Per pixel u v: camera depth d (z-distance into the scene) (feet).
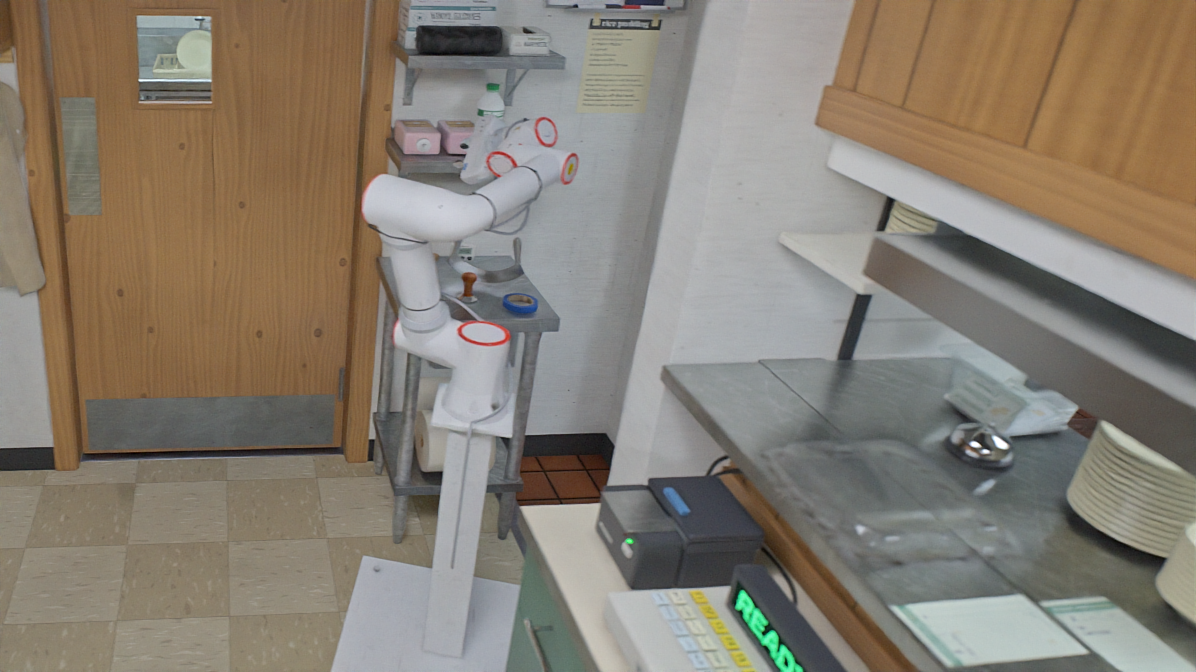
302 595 8.312
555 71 8.613
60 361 9.417
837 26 4.363
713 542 4.501
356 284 9.369
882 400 4.721
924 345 5.178
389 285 8.519
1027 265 3.626
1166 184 2.876
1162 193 2.889
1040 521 3.811
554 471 10.200
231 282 9.507
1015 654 3.123
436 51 7.659
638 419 5.475
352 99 8.807
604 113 8.824
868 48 4.223
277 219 9.258
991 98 3.543
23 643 7.700
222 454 10.339
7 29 7.906
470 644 7.751
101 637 7.786
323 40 8.552
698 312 4.964
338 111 8.845
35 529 9.071
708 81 4.661
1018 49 3.418
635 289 9.631
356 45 8.596
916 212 4.339
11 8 7.944
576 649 4.610
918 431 4.450
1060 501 3.942
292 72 8.653
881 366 5.068
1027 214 3.470
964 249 3.779
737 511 4.650
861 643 4.223
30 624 7.901
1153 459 3.564
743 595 4.113
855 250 4.528
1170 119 2.861
